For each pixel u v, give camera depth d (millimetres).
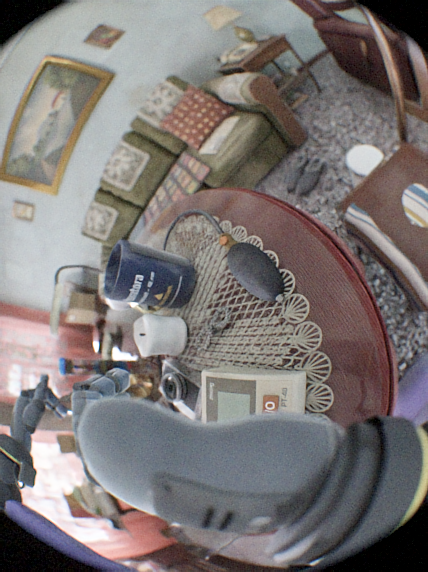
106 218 1465
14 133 674
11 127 603
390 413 102
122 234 1624
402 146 267
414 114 150
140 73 840
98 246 2046
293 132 868
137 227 1559
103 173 1215
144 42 592
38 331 2082
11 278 1708
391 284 587
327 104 854
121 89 903
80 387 80
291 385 159
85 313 2165
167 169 1318
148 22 412
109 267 313
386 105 504
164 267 294
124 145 1083
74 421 52
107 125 1114
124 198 1413
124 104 1025
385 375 119
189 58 832
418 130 383
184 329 320
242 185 1132
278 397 159
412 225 268
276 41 513
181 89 864
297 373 165
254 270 198
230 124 893
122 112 1076
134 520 895
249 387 178
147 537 667
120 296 261
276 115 763
